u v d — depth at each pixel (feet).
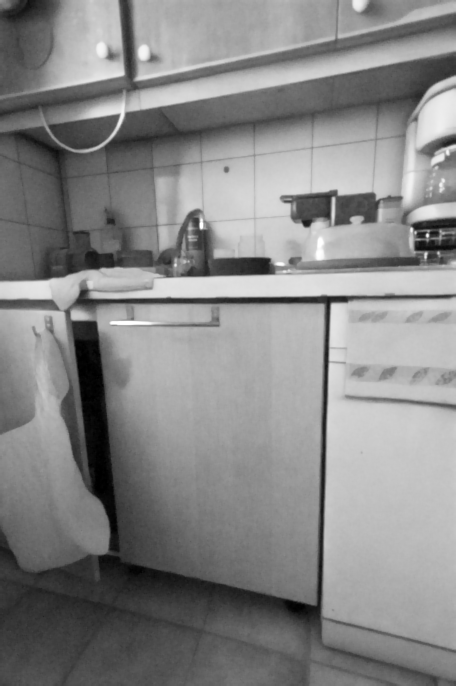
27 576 3.302
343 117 3.555
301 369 2.224
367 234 3.115
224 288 2.189
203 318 2.337
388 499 2.226
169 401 2.538
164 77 2.911
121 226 4.454
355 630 2.494
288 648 2.603
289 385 2.267
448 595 2.246
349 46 2.605
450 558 2.195
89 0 2.825
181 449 2.593
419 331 1.946
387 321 1.991
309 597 2.544
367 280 1.955
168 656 2.571
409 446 2.125
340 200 3.120
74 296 2.451
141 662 2.538
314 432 2.285
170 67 2.850
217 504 2.602
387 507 2.239
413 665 2.424
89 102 3.224
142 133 3.995
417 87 3.203
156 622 2.820
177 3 2.744
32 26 2.923
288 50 2.615
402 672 2.443
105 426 3.264
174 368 2.473
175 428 2.570
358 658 2.530
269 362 2.273
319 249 2.420
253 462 2.451
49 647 2.666
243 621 2.808
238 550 2.632
